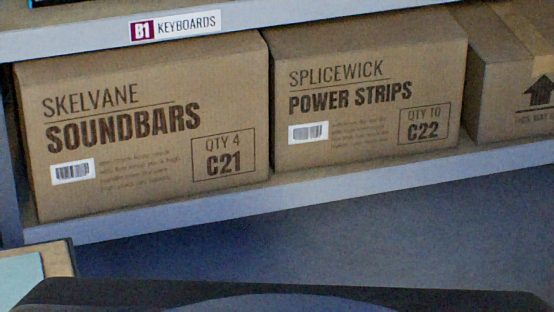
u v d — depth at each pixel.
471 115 2.197
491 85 2.126
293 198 2.109
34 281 0.736
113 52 1.930
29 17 1.820
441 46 2.056
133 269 2.090
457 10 2.269
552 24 2.220
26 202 2.056
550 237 2.161
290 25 2.092
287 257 2.116
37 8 1.845
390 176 2.144
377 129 2.123
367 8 1.930
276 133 2.075
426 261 2.105
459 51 2.071
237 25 1.880
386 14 2.125
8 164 1.903
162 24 1.839
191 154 2.019
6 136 1.873
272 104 2.051
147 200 2.044
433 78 2.090
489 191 2.282
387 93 2.084
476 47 2.146
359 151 2.141
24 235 1.991
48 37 1.799
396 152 2.164
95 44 1.828
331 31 2.072
